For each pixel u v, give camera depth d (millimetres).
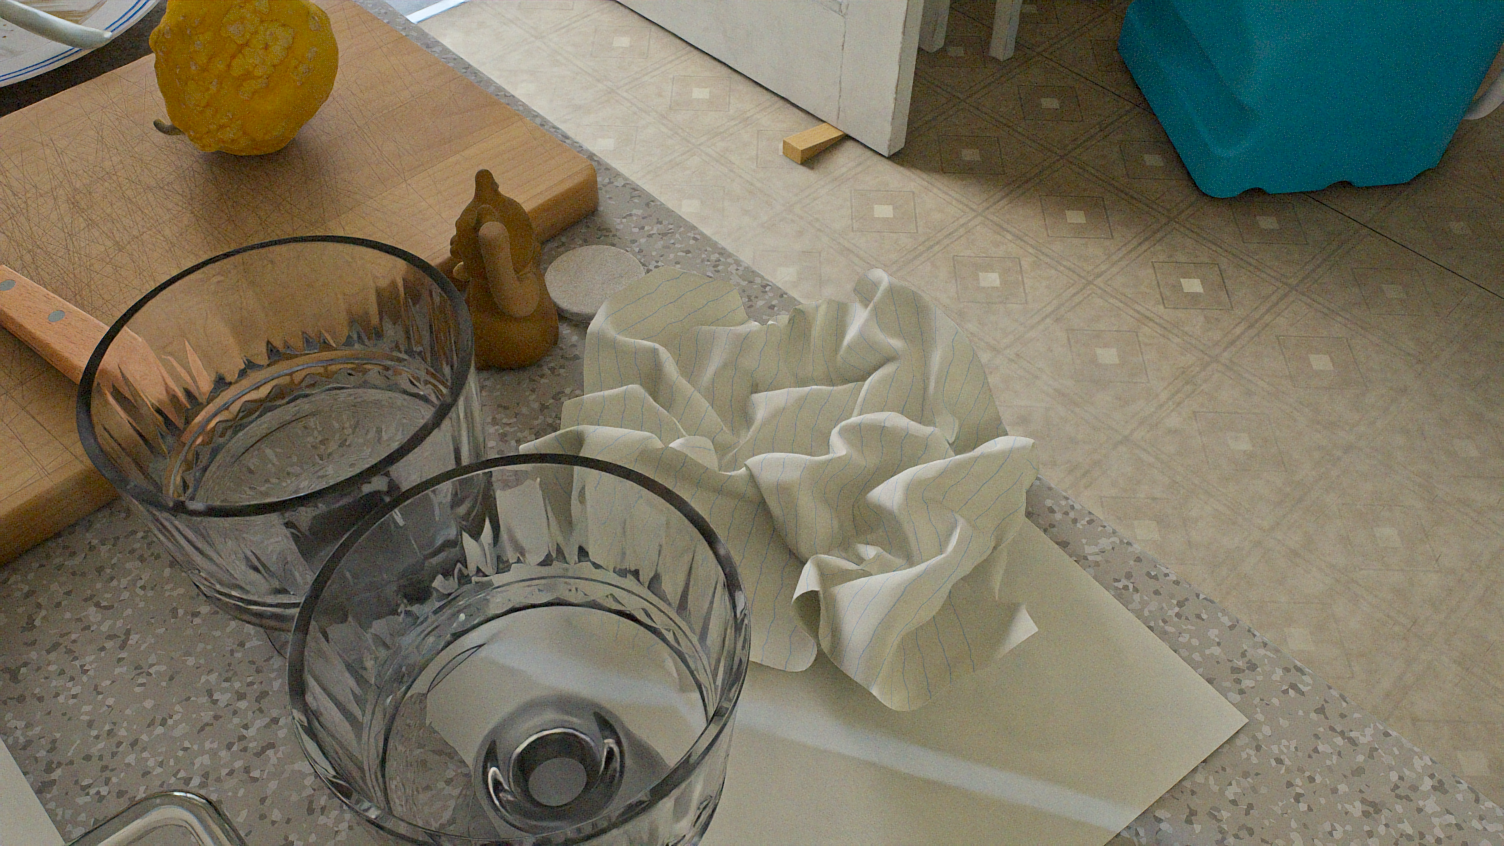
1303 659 1344
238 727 351
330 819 334
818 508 377
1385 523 1466
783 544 394
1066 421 1561
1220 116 1823
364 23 554
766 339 428
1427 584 1411
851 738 352
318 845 330
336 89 521
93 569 385
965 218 1814
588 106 1976
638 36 2109
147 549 390
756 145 1919
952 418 401
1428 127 1795
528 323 428
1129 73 2065
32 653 365
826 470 379
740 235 1781
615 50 2081
